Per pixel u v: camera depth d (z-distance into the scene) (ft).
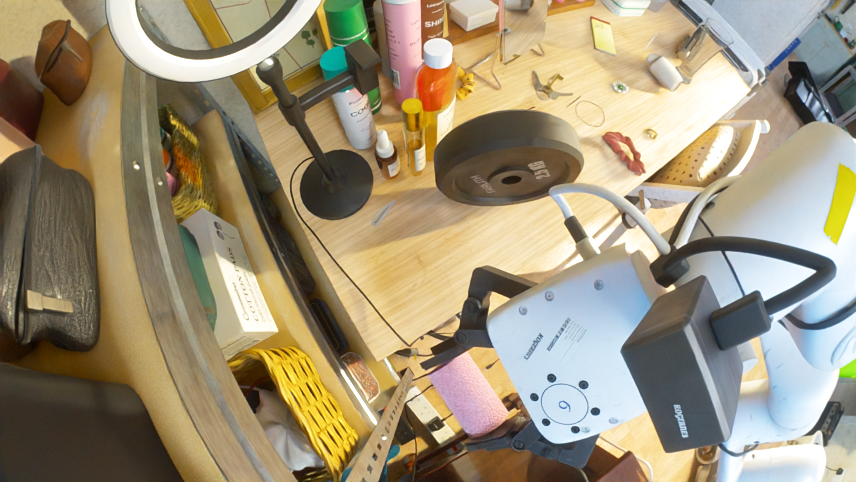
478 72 1.878
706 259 0.373
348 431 1.237
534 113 1.084
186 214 1.353
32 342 0.391
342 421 1.249
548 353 0.560
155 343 0.470
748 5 2.600
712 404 0.195
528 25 1.563
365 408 1.465
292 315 1.445
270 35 0.701
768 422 0.667
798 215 0.270
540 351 0.570
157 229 0.654
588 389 0.514
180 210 1.288
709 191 0.423
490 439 0.675
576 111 1.831
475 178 1.343
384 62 1.718
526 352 0.590
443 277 1.560
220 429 0.495
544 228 1.634
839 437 2.338
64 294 0.365
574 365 0.528
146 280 0.518
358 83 1.081
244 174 1.704
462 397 0.732
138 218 0.571
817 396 0.430
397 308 1.518
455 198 1.493
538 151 1.104
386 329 1.492
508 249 1.602
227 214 1.560
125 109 0.630
